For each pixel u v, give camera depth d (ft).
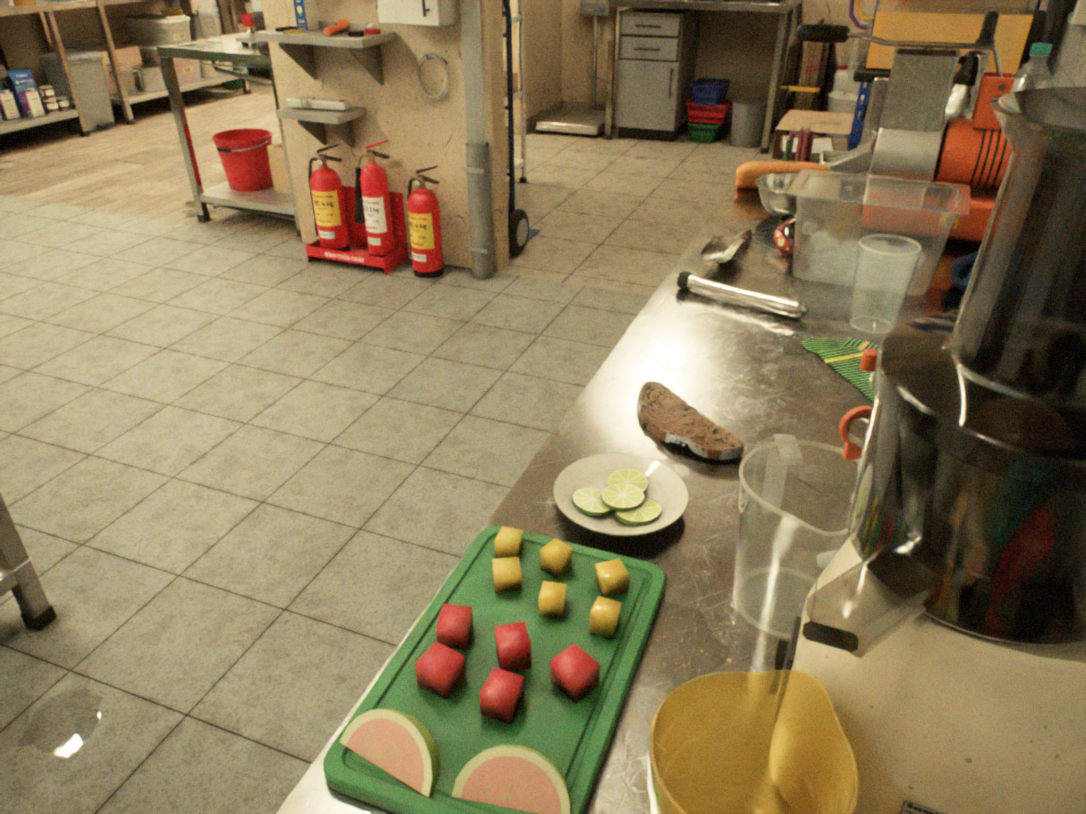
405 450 7.789
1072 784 1.498
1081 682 1.419
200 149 17.545
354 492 7.225
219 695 5.369
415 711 2.058
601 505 2.769
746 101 17.828
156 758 4.980
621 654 2.222
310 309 10.552
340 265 11.861
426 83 10.633
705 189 15.064
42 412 8.390
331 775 1.909
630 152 17.376
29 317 10.332
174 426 8.160
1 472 7.502
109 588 6.219
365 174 11.073
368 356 9.438
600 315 10.389
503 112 10.787
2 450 7.805
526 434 8.021
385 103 10.994
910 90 4.791
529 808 1.832
